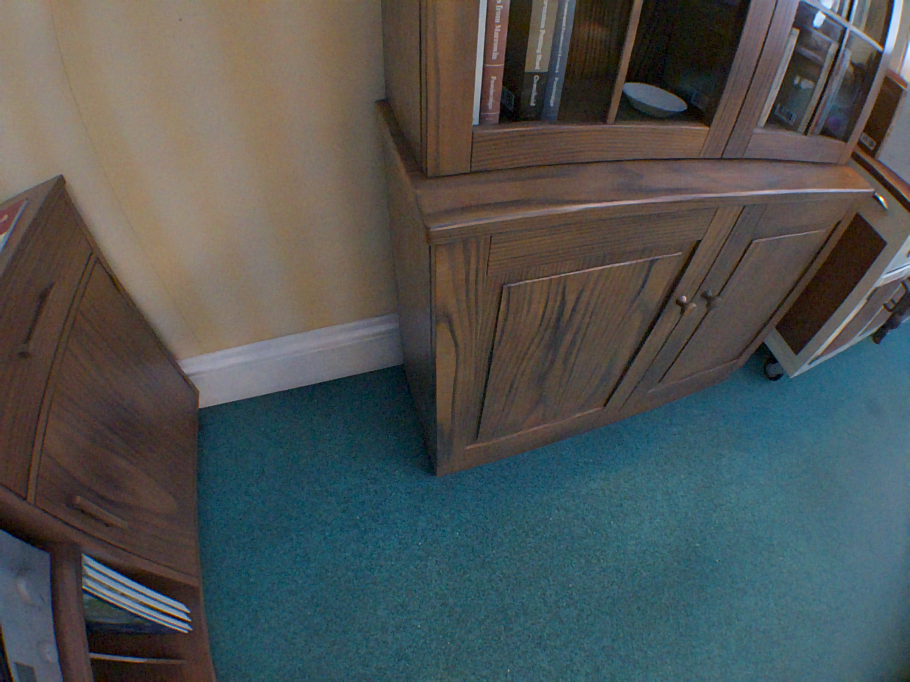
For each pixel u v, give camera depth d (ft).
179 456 2.531
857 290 2.576
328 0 1.589
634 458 3.322
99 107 1.511
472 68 1.194
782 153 1.859
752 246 2.033
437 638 2.448
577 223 1.513
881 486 2.989
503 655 2.383
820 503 2.968
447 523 2.970
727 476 3.199
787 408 3.626
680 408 3.629
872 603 2.239
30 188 1.489
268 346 3.190
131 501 1.802
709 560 2.754
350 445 3.326
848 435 3.400
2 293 1.083
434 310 1.672
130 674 1.702
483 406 2.436
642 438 3.439
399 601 2.597
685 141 1.646
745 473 3.208
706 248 1.890
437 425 2.424
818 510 2.928
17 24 0.902
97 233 2.001
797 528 2.846
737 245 1.959
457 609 2.580
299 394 3.593
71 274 1.651
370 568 2.731
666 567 2.745
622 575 2.724
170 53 1.494
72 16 1.094
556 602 2.615
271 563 2.686
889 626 2.007
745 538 2.842
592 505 3.073
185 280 2.505
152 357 2.464
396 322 3.434
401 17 1.294
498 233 1.407
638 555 2.815
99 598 1.380
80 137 1.565
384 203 2.594
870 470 3.120
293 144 2.103
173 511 2.224
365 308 3.261
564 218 1.438
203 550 2.676
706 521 2.958
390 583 2.674
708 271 2.069
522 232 1.470
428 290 1.691
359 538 2.864
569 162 1.587
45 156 1.522
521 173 1.537
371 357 3.633
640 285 1.974
